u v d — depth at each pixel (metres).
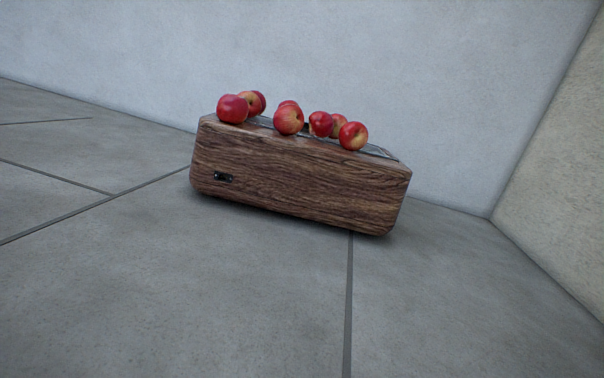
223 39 1.404
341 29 1.307
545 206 1.097
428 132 1.370
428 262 0.851
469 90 1.292
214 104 1.503
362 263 0.753
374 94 1.362
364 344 0.505
